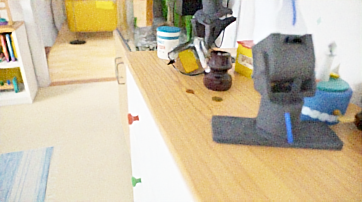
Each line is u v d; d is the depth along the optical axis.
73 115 1.890
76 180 1.298
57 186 1.252
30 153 1.457
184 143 0.359
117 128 1.768
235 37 0.953
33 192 1.200
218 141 0.361
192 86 0.553
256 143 0.361
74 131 1.700
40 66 2.222
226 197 0.273
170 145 0.357
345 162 0.341
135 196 0.978
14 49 1.855
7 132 1.637
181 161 0.324
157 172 0.506
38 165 1.371
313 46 0.339
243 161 0.331
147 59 0.713
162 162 0.452
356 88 0.532
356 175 0.317
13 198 1.159
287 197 0.278
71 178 1.308
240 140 0.359
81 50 3.496
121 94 1.475
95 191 1.240
